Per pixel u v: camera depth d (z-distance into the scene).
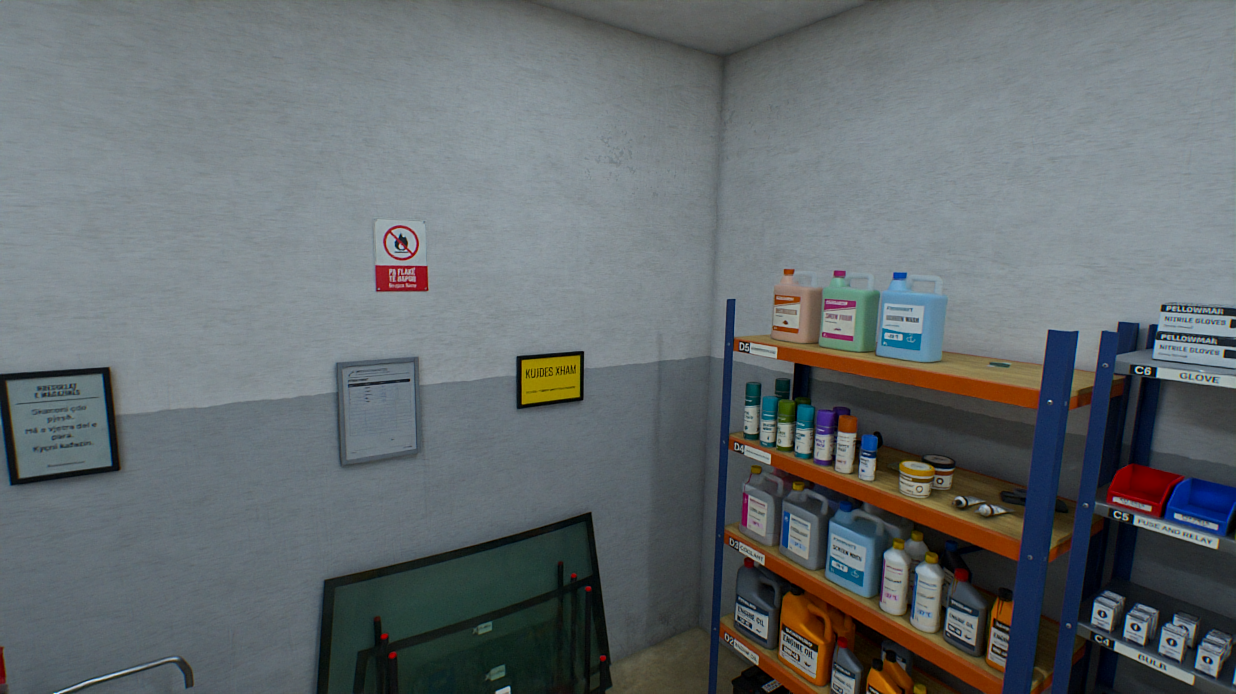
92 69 1.744
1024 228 1.978
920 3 2.215
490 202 2.473
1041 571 1.557
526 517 2.769
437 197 2.349
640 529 3.173
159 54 1.824
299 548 2.234
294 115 2.043
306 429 2.194
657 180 2.936
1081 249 1.852
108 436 1.863
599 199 2.765
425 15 2.236
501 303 2.560
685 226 3.073
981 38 2.050
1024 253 1.983
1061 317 1.907
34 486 1.793
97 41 1.742
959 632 1.793
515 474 2.707
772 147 2.839
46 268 1.745
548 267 2.663
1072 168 1.858
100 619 1.925
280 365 2.119
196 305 1.959
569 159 2.651
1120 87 1.748
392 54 2.190
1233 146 1.563
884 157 2.372
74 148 1.745
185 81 1.867
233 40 1.921
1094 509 1.527
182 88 1.865
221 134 1.936
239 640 2.161
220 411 2.035
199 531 2.047
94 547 1.893
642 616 3.265
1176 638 1.419
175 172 1.883
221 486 2.066
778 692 2.591
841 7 2.438
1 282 1.696
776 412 2.350
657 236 2.981
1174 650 1.423
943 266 2.206
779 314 2.391
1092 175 1.817
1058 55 1.869
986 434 2.118
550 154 2.596
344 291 2.205
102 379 1.837
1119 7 1.738
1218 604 1.643
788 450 2.307
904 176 2.308
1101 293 1.817
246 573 2.145
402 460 2.409
